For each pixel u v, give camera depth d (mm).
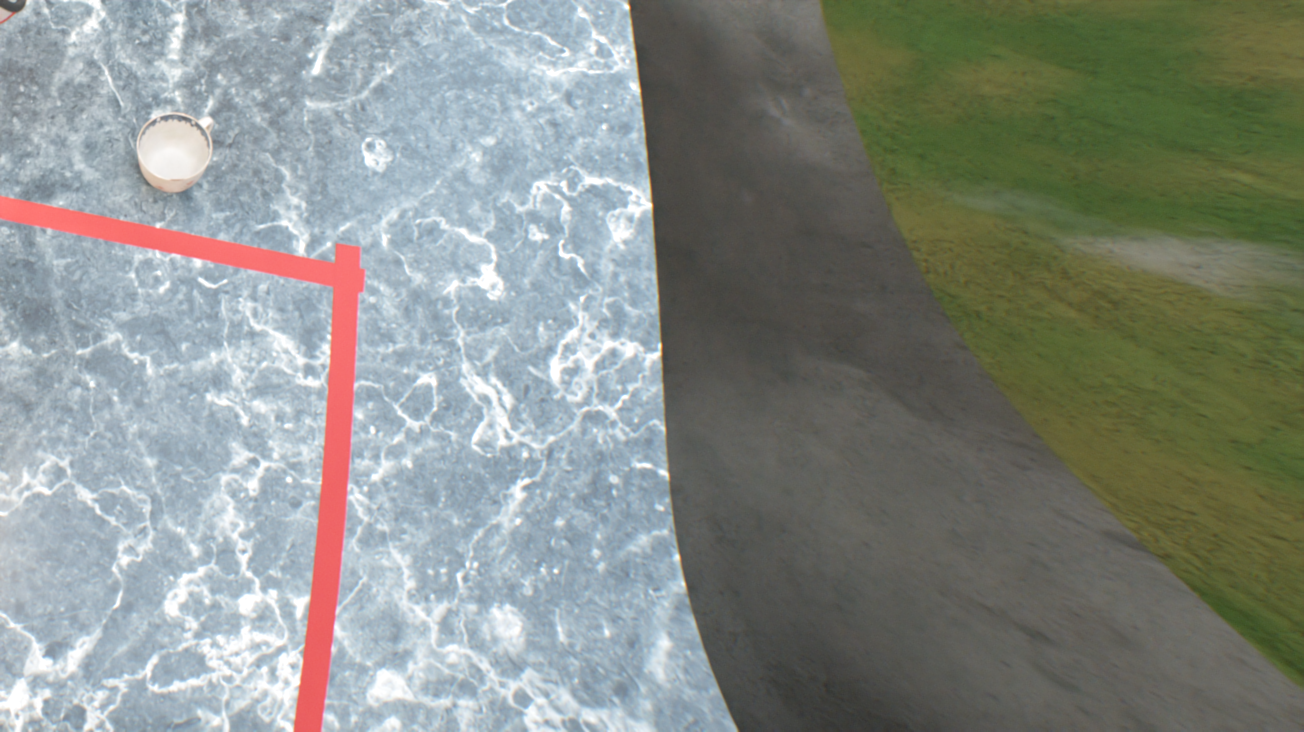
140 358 711
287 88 816
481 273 728
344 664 603
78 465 677
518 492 648
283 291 730
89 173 787
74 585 639
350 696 593
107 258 750
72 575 643
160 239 755
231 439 680
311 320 718
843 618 1376
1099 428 1505
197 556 644
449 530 640
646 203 747
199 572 639
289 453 673
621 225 739
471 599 616
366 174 773
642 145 772
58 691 606
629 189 753
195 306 728
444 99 803
